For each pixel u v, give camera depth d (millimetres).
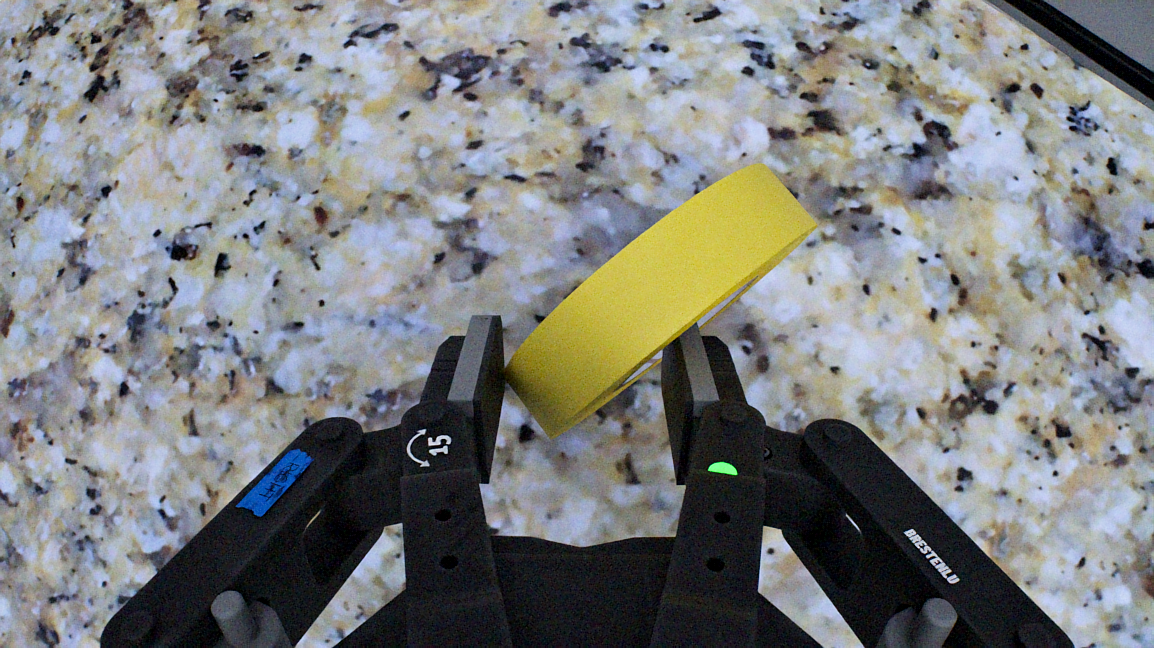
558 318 136
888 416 199
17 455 225
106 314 232
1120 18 523
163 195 238
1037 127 211
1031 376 196
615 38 231
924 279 206
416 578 84
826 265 210
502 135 228
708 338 155
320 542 120
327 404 217
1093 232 202
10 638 212
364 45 241
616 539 201
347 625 203
